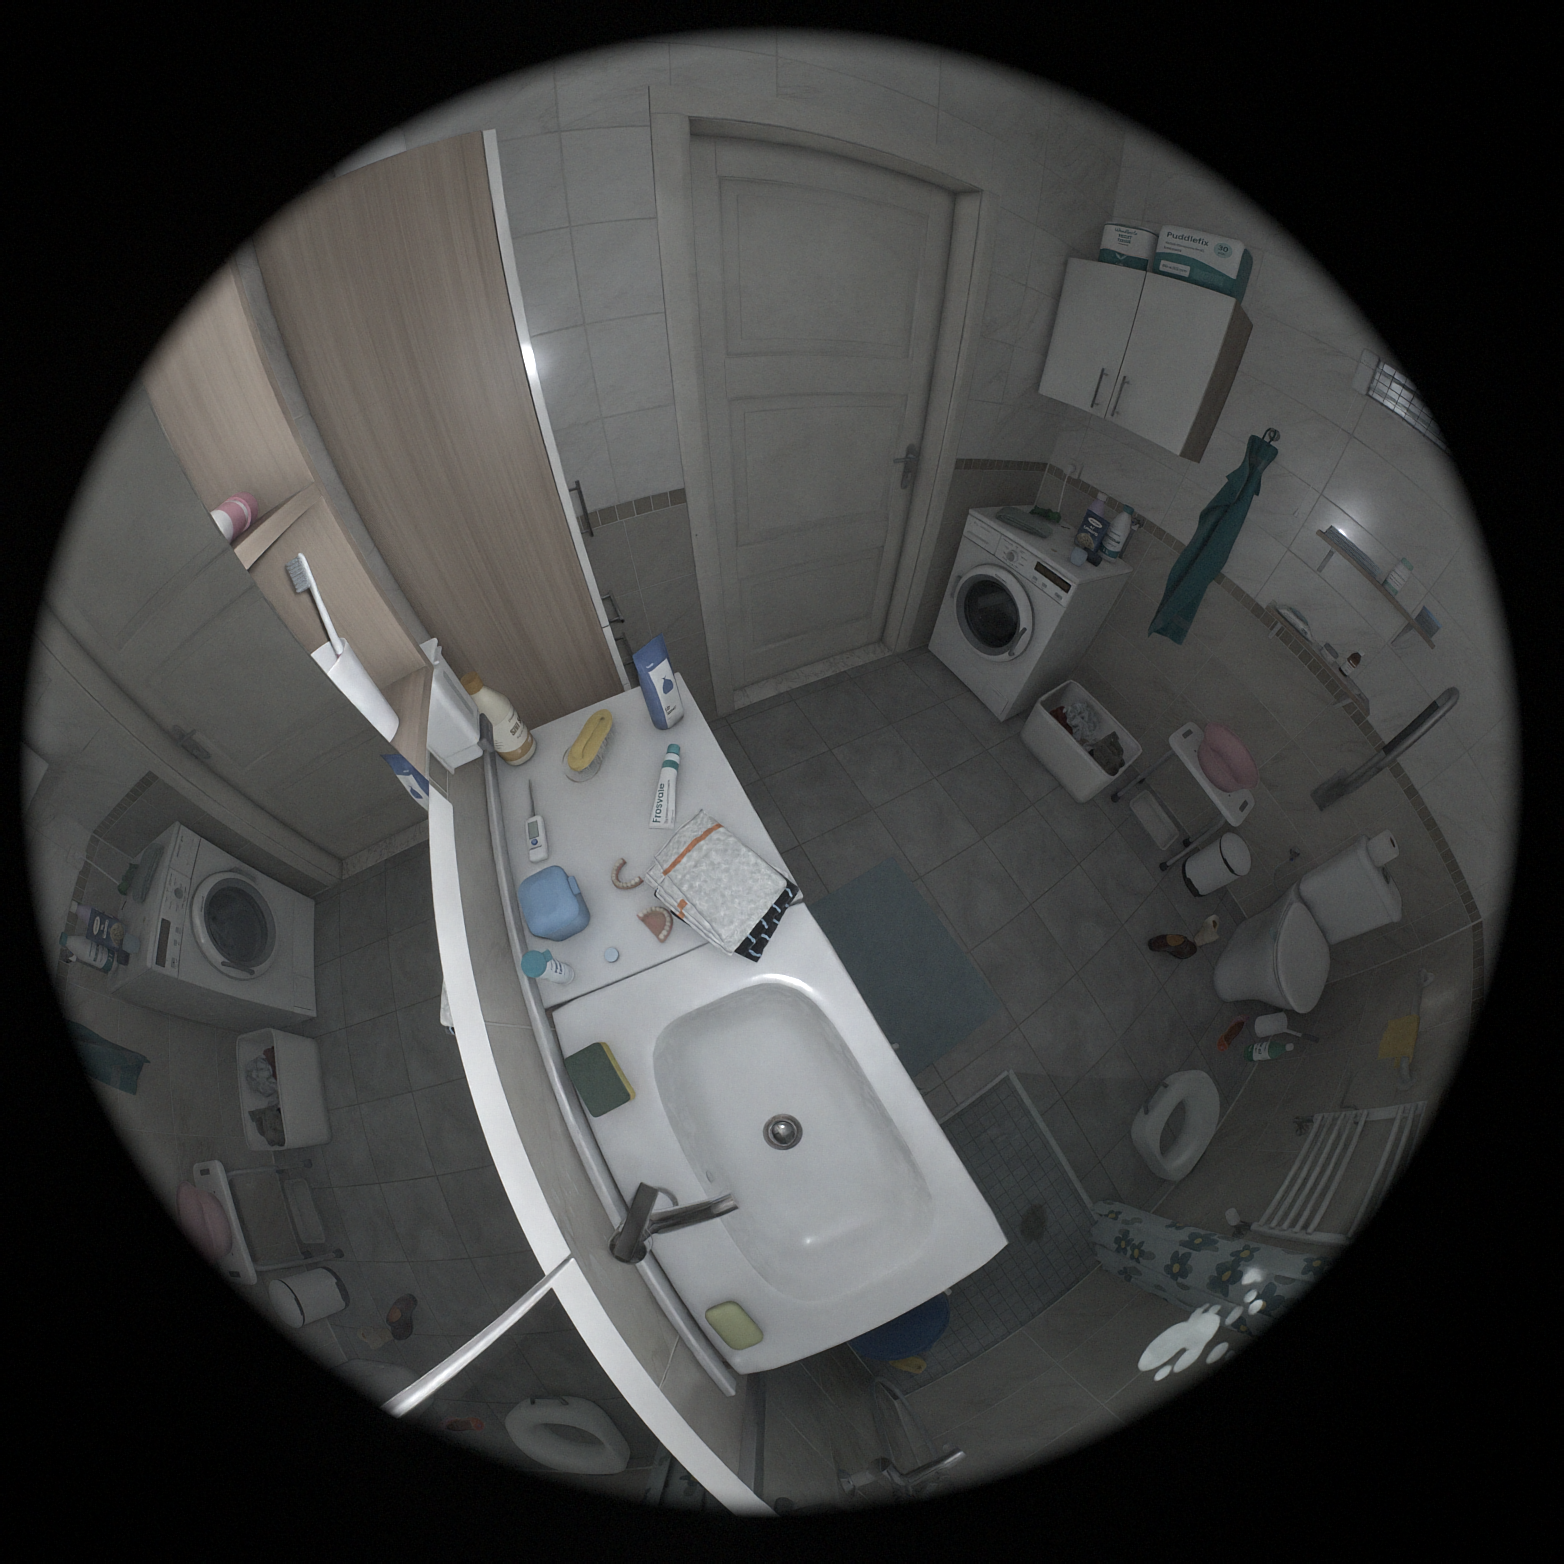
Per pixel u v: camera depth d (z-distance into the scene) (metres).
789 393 1.050
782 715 1.977
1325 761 0.844
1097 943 1.341
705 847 0.636
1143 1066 1.043
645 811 0.740
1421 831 0.451
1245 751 1.166
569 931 0.589
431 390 0.361
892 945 1.392
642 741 0.826
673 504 1.114
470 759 0.603
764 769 1.811
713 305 0.746
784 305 0.803
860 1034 0.536
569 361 0.673
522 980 0.537
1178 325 0.547
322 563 0.240
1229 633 1.116
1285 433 0.547
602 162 0.293
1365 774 0.632
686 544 1.241
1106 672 1.788
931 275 0.790
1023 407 1.233
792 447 1.214
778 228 0.596
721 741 1.895
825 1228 0.451
